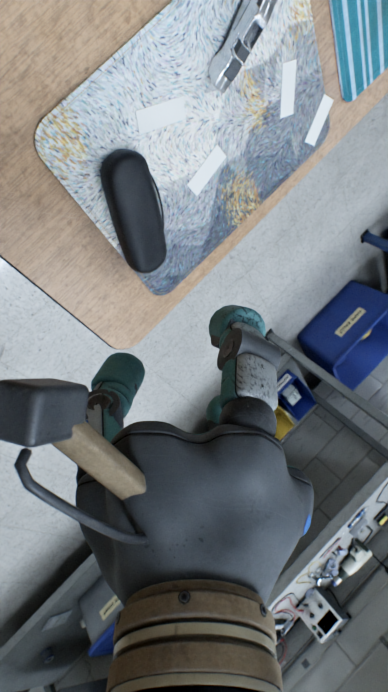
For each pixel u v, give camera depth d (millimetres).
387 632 2094
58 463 1883
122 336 671
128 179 491
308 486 197
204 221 643
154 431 175
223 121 573
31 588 2271
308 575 1791
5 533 1921
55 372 1608
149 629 144
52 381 139
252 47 502
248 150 622
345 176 2008
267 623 153
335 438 2608
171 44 482
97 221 541
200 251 670
